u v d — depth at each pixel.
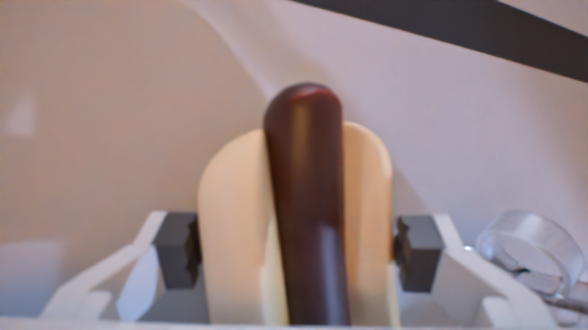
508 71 0.212
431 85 0.185
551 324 0.078
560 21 0.238
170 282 0.111
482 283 0.090
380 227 0.115
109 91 0.122
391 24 0.174
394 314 0.120
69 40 0.117
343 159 0.109
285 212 0.106
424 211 0.181
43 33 0.114
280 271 0.108
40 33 0.113
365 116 0.167
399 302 0.173
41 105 0.113
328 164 0.104
